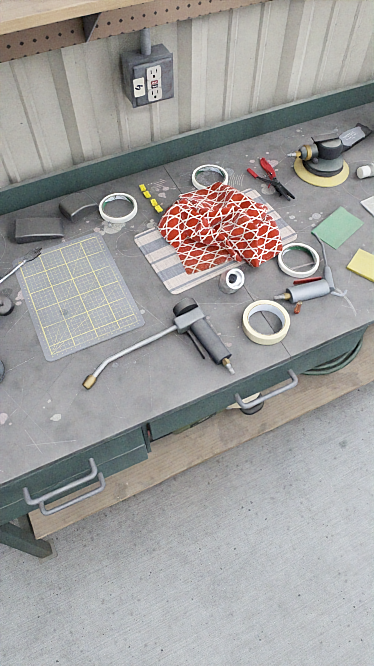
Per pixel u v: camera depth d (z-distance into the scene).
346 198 1.203
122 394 0.915
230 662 1.420
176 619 1.480
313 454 1.763
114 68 1.056
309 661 1.420
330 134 1.179
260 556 1.578
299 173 1.242
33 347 0.969
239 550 1.588
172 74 1.051
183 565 1.564
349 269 1.077
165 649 1.437
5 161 1.120
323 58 1.288
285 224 1.149
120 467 1.084
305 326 0.998
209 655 1.429
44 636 1.453
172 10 0.947
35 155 1.148
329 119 1.380
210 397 0.975
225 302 1.030
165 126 1.249
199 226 1.061
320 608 1.496
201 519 1.641
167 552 1.585
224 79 1.211
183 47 1.082
